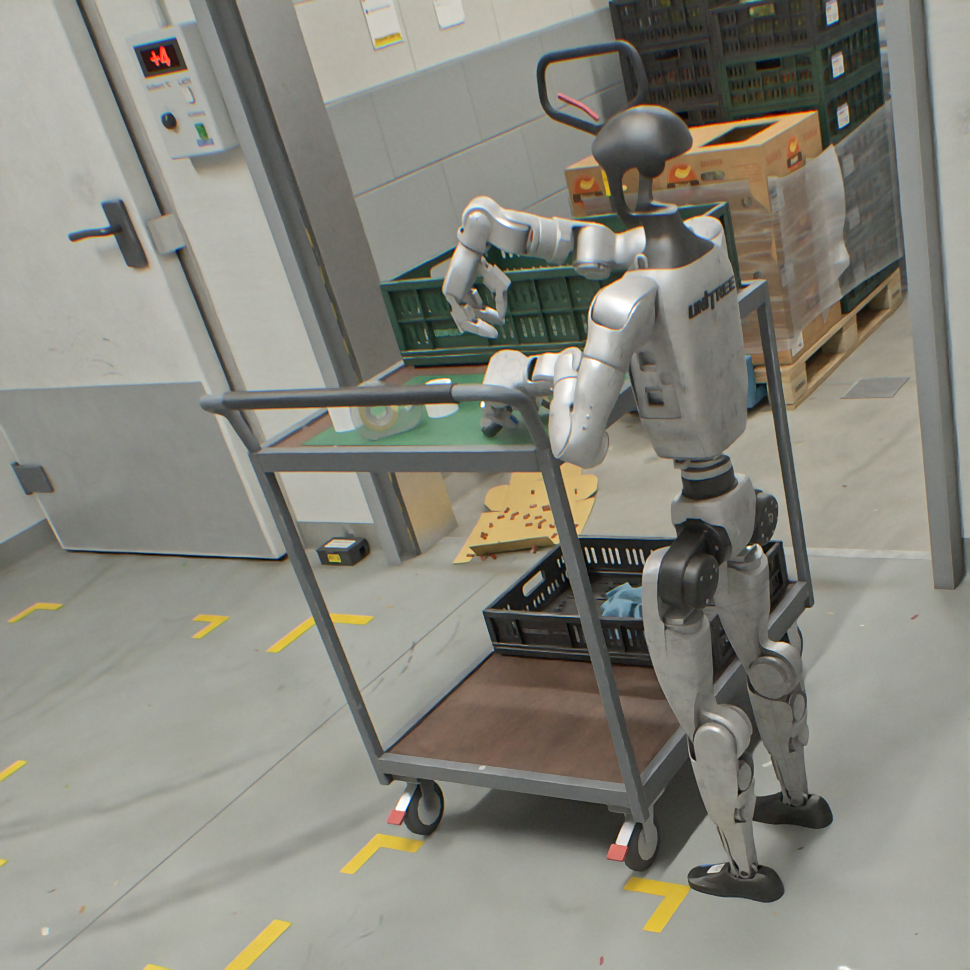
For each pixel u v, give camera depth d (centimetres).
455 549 418.3
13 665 410.4
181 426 419.0
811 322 469.3
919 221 280.7
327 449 227.6
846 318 494.5
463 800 294.9
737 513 210.3
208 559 454.7
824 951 231.2
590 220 268.3
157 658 393.2
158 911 282.1
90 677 391.2
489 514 435.9
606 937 245.9
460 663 351.3
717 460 207.3
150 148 370.5
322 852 288.6
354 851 286.5
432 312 253.9
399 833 288.9
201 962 264.1
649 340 190.2
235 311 394.0
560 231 200.9
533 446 207.6
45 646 418.2
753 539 224.3
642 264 186.9
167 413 418.3
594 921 250.5
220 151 353.0
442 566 408.9
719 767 228.5
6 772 350.3
